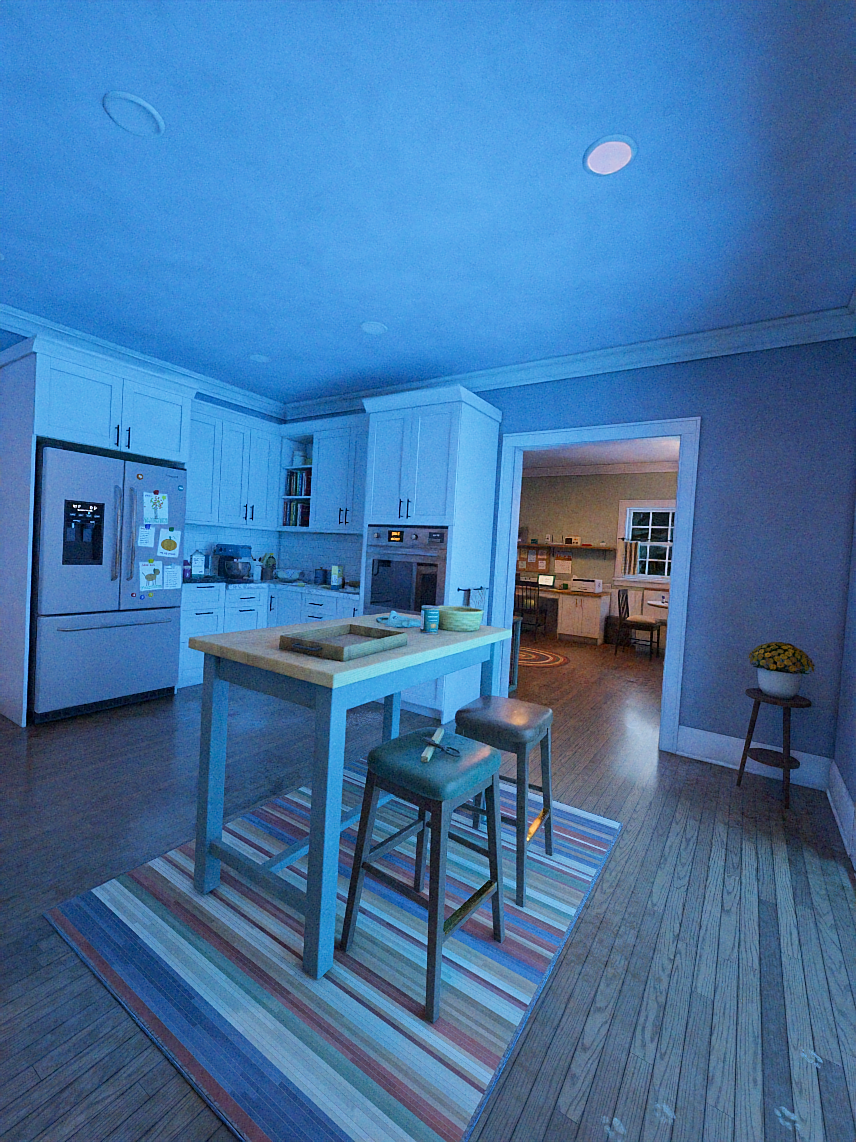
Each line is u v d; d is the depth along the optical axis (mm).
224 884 1774
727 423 3126
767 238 2205
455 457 3496
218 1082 1128
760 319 2923
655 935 1657
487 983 1428
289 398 5079
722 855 2139
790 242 2223
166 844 1994
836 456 2828
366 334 3442
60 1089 1101
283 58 1511
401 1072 1172
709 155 1778
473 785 1422
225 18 1405
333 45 1463
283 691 1524
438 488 3582
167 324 3465
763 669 2711
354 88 1597
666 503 7187
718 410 3154
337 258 2549
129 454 3579
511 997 1387
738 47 1403
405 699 3722
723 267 2437
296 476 4925
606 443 3603
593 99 1587
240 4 1366
